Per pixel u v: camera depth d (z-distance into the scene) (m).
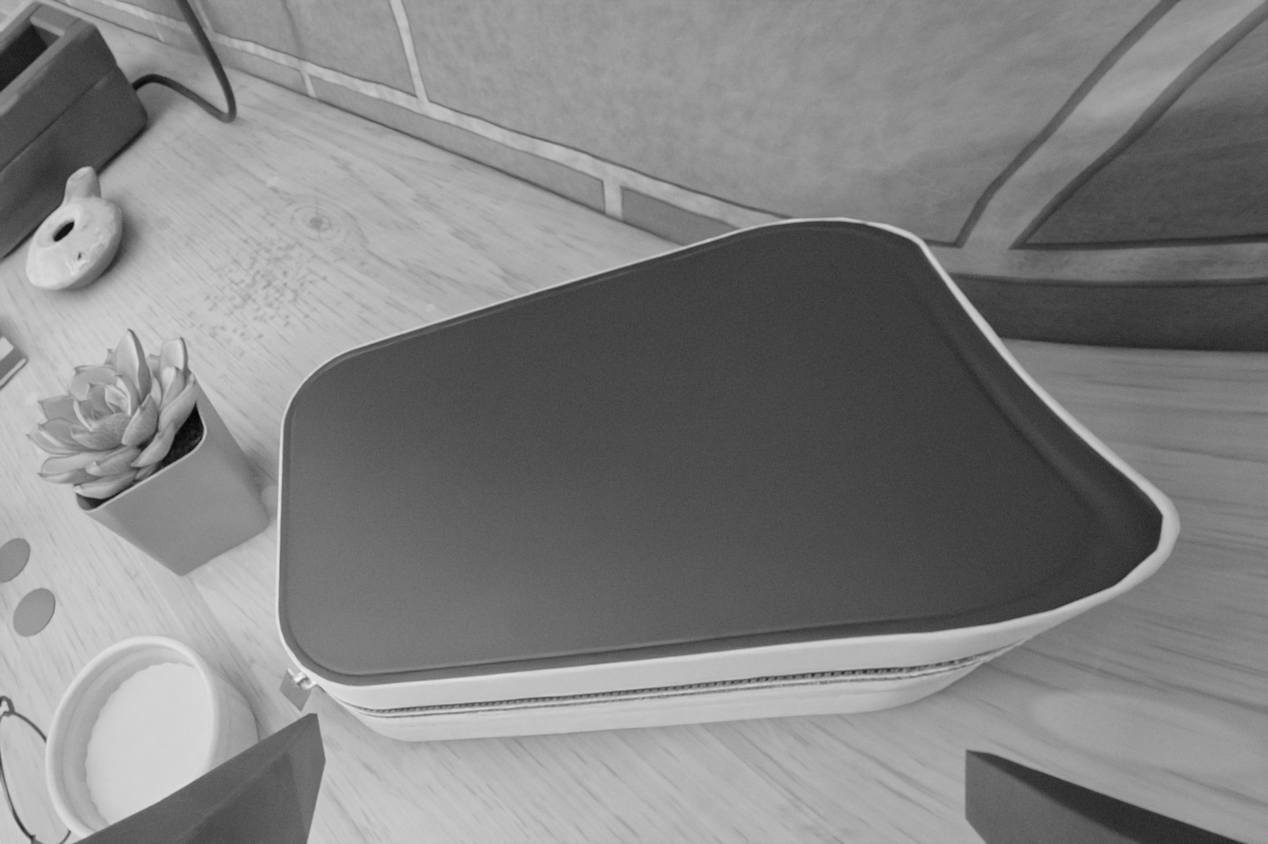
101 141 0.488
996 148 0.188
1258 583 0.174
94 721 0.266
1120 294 0.196
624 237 0.279
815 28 0.193
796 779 0.180
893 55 0.188
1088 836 0.081
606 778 0.200
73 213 0.436
